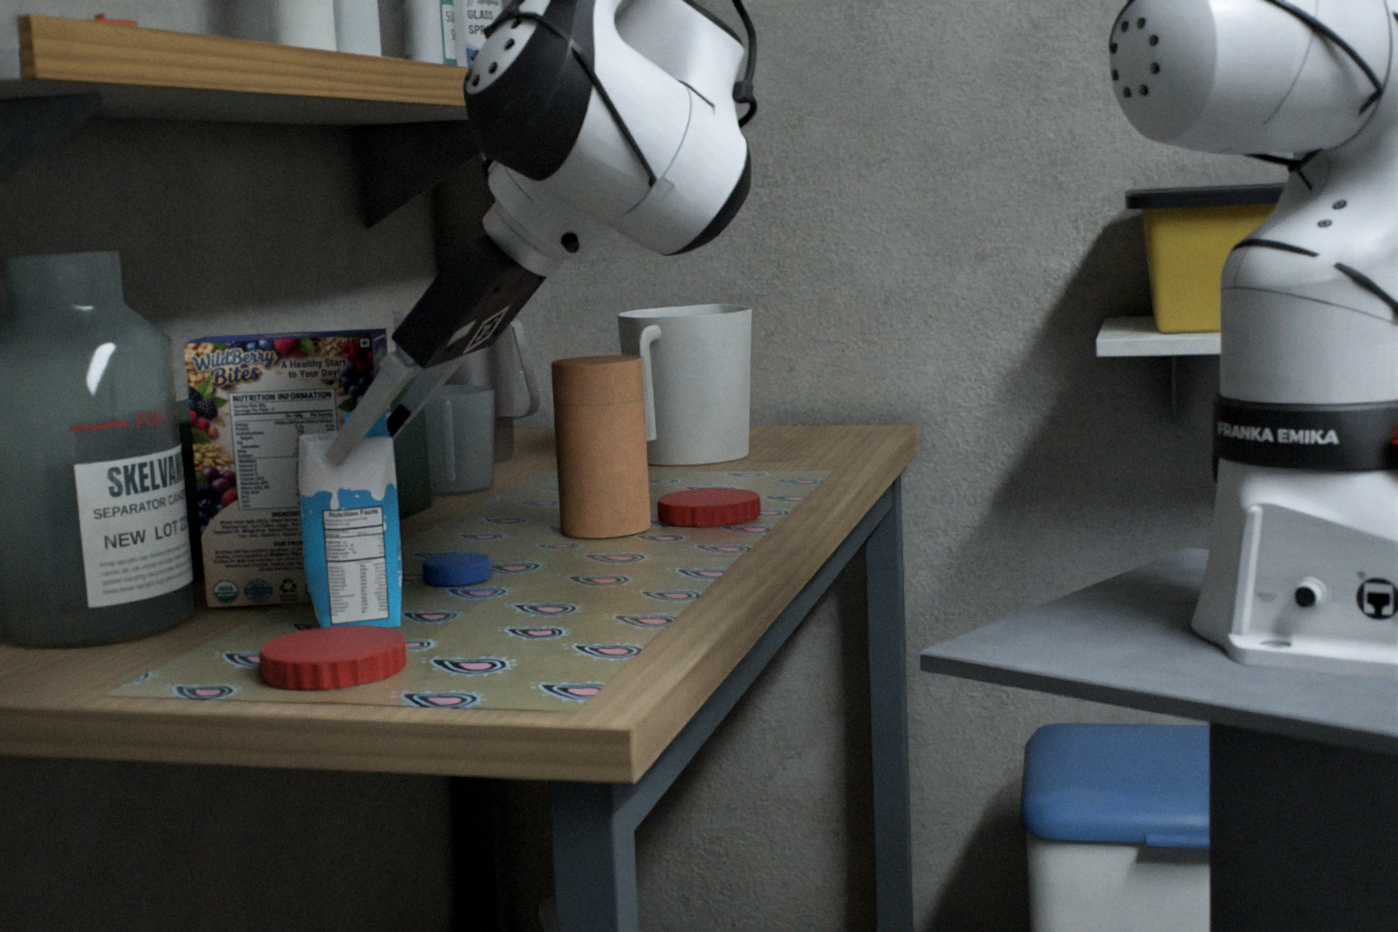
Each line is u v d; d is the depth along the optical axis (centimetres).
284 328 192.0
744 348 194.3
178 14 171.7
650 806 114.5
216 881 178.0
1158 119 97.7
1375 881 103.8
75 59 111.2
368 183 210.0
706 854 236.3
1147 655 103.3
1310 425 100.0
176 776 171.0
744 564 143.5
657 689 109.6
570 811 105.9
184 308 172.6
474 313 118.0
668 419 192.5
